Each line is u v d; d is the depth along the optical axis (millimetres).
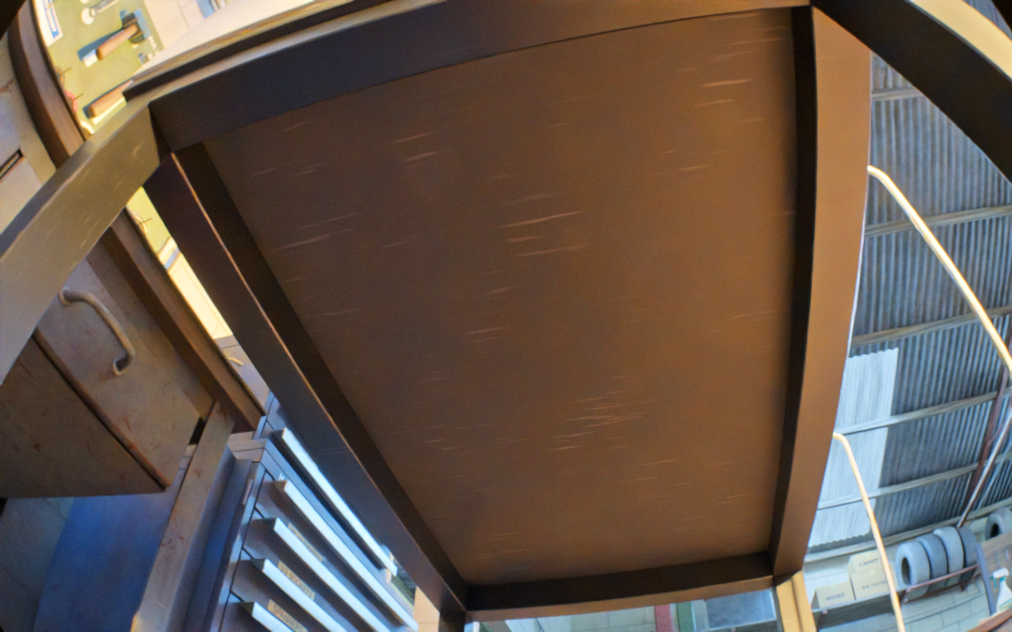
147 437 710
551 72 470
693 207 546
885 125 3856
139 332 736
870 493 5688
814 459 707
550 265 593
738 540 922
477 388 707
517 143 512
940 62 230
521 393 710
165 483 730
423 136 510
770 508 862
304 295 625
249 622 923
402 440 773
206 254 534
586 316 633
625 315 631
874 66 3630
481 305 628
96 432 659
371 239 579
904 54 266
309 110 494
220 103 440
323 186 542
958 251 4297
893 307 4619
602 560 963
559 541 925
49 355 584
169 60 481
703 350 659
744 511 867
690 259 583
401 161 525
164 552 695
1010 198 3979
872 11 286
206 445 824
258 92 435
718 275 594
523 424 746
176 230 517
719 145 505
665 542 924
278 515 1079
